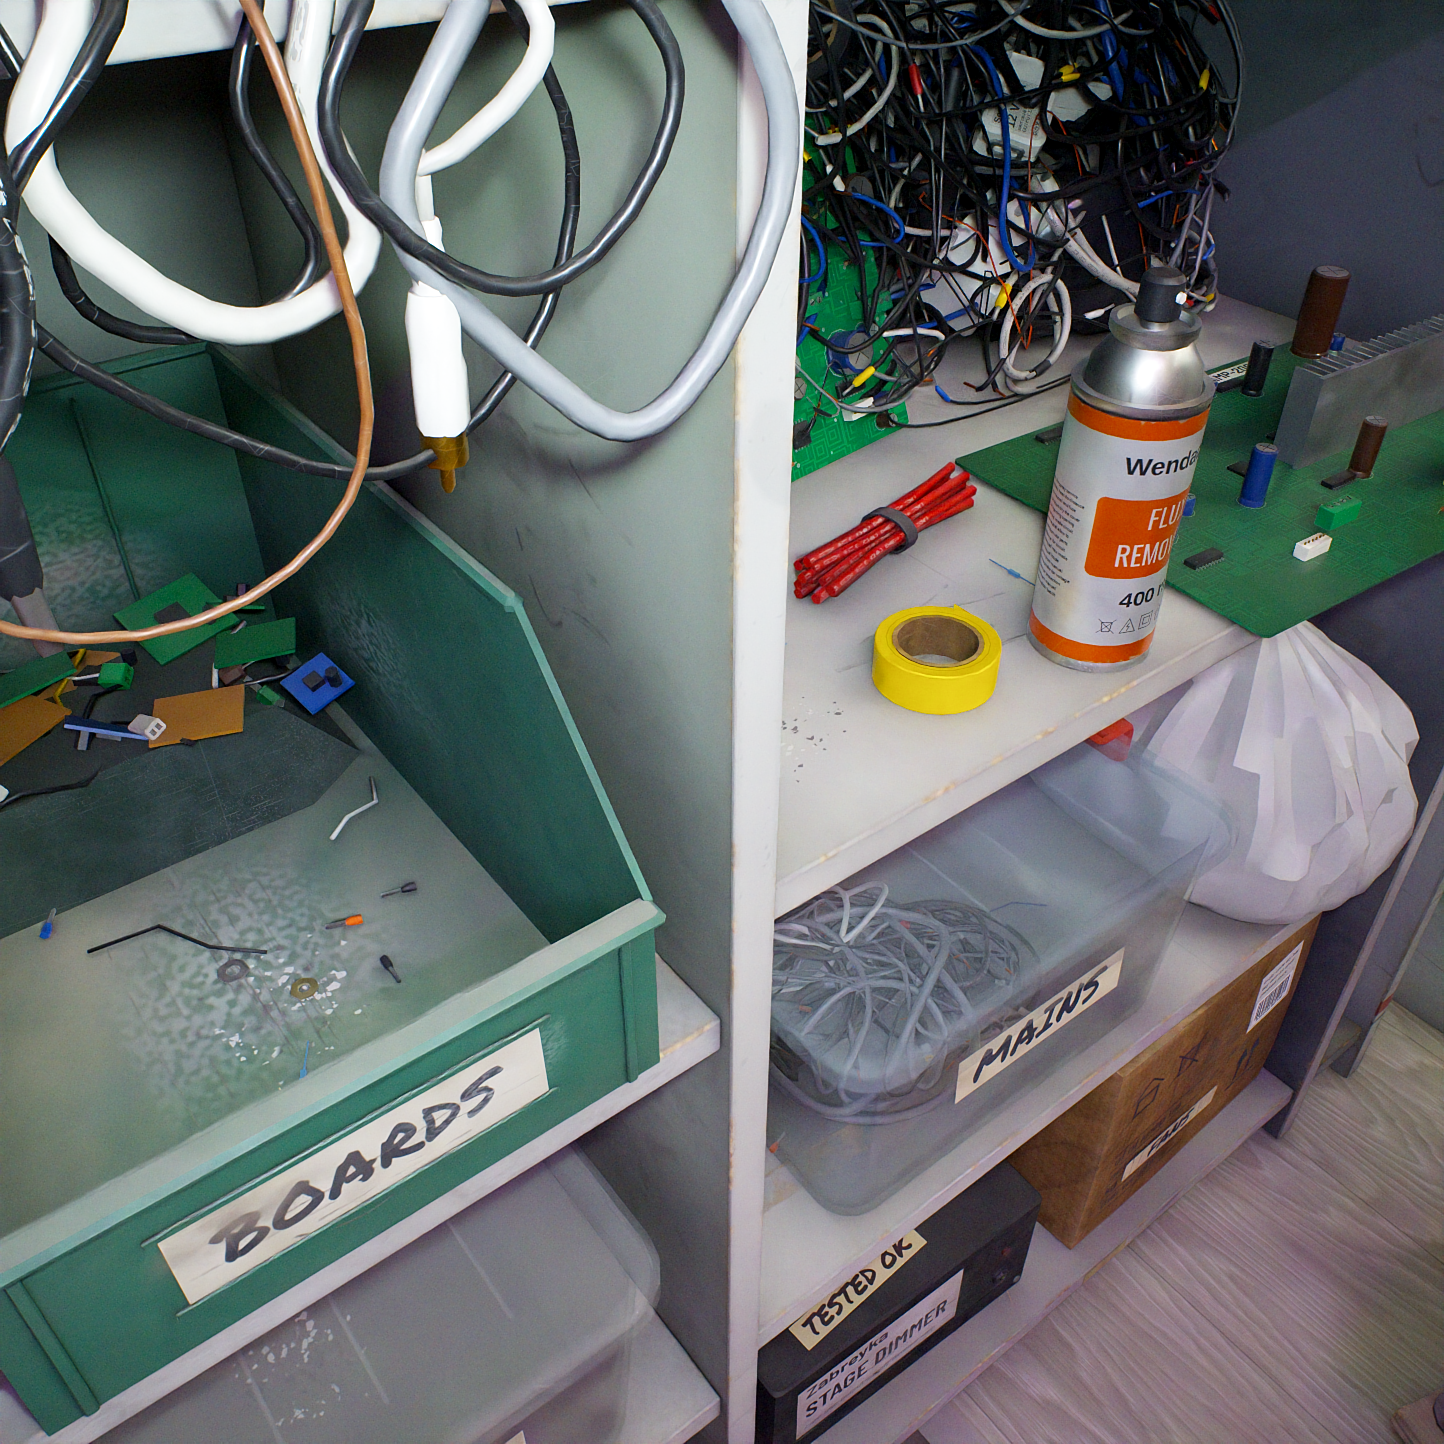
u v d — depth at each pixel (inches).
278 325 8.85
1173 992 32.63
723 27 11.09
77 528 22.67
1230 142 31.24
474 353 17.30
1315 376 26.09
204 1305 14.93
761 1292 26.51
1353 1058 47.46
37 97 7.31
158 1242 13.95
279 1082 17.99
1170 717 32.61
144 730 20.56
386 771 23.15
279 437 21.21
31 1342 13.62
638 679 17.10
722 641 15.00
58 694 22.22
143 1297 14.32
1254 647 32.06
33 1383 13.94
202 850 21.53
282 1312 16.12
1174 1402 39.06
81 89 7.41
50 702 21.46
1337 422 27.04
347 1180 15.46
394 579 19.34
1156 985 32.80
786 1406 32.86
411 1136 15.80
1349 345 32.64
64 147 20.30
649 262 13.29
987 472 26.96
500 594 16.26
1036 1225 40.53
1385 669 35.77
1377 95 30.34
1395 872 38.00
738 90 11.23
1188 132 30.59
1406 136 30.18
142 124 20.80
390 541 18.84
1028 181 27.55
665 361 13.74
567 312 14.97
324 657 22.44
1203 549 24.59
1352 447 27.90
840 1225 27.67
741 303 10.58
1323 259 32.82
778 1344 33.23
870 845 18.93
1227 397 29.84
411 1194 16.41
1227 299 35.05
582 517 16.61
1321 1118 46.82
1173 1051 36.07
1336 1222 43.66
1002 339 28.17
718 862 17.27
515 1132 17.14
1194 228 35.32
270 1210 14.85
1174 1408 38.93
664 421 10.86
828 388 26.97
